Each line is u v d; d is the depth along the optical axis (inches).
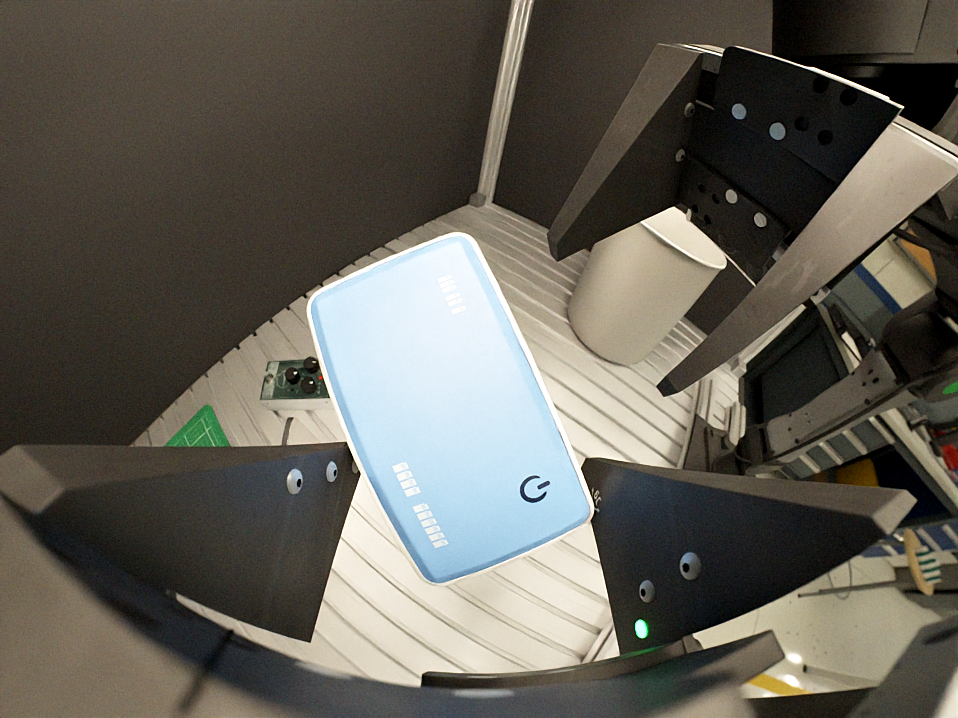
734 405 19.22
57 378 5.22
